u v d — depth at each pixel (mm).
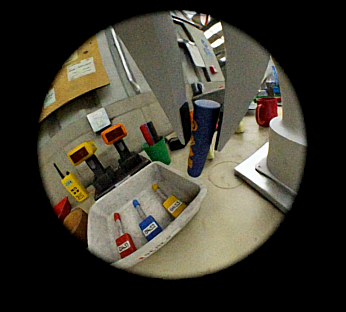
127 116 449
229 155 215
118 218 140
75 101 315
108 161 411
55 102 207
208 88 864
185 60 719
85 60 246
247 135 254
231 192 131
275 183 88
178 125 63
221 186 151
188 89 690
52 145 231
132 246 86
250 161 151
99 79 321
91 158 244
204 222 107
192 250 76
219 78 1025
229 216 99
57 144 249
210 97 473
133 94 528
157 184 218
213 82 926
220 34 4092
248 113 423
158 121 562
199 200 98
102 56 338
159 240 68
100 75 319
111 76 405
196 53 690
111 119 402
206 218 112
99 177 252
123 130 252
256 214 80
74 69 226
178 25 605
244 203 104
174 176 169
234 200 117
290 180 63
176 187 182
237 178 149
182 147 346
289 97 52
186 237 95
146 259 73
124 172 296
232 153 216
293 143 55
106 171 279
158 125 565
